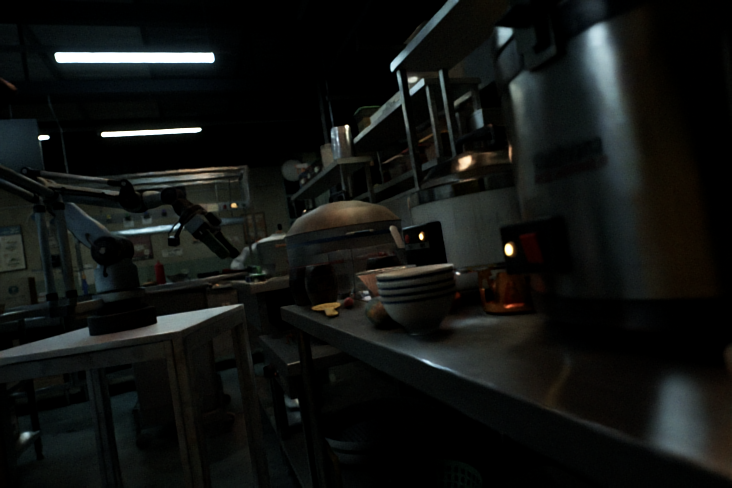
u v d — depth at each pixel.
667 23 0.374
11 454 2.206
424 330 0.662
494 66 0.597
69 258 1.057
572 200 0.457
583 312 0.461
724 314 0.364
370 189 2.407
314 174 3.032
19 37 4.289
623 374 0.373
